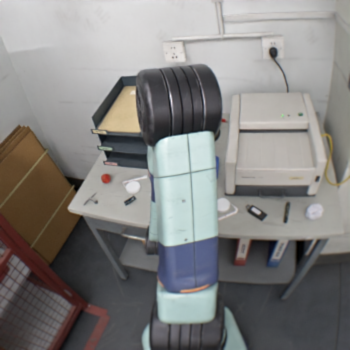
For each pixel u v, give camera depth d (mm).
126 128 1005
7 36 1486
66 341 1003
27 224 1415
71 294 1065
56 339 930
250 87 1101
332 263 938
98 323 1081
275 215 692
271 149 771
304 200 691
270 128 820
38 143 1615
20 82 1642
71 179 1983
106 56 1306
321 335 640
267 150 774
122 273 1248
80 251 1527
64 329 985
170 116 318
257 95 949
